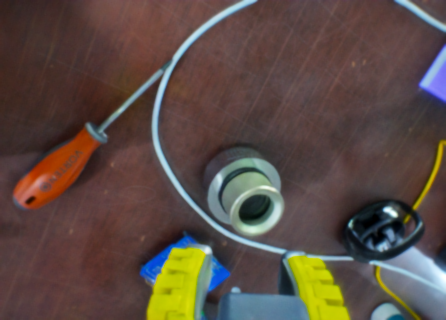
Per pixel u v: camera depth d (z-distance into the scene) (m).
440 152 0.377
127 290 0.340
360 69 0.313
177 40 0.260
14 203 0.275
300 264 0.179
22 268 0.299
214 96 0.285
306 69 0.298
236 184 0.273
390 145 0.358
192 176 0.309
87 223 0.299
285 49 0.286
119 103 0.267
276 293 0.400
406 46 0.316
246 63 0.281
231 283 0.374
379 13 0.296
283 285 0.181
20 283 0.305
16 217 0.280
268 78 0.292
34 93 0.248
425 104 0.349
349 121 0.332
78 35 0.241
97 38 0.245
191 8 0.254
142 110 0.273
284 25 0.277
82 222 0.298
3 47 0.231
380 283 0.440
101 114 0.266
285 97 0.303
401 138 0.358
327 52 0.297
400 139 0.358
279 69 0.291
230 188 0.275
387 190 0.382
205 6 0.256
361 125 0.338
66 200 0.286
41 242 0.295
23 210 0.279
